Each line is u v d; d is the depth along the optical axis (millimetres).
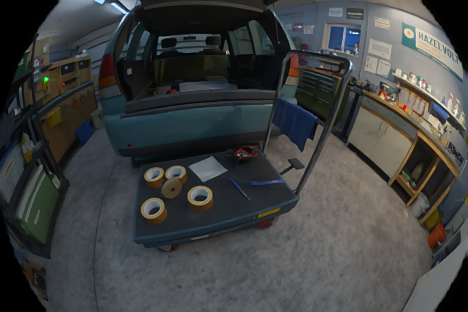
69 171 1027
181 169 773
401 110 951
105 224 748
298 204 1089
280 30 932
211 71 2145
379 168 1487
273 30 1058
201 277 646
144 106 765
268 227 918
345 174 1419
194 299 541
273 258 764
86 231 645
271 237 873
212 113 915
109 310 314
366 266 643
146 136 838
